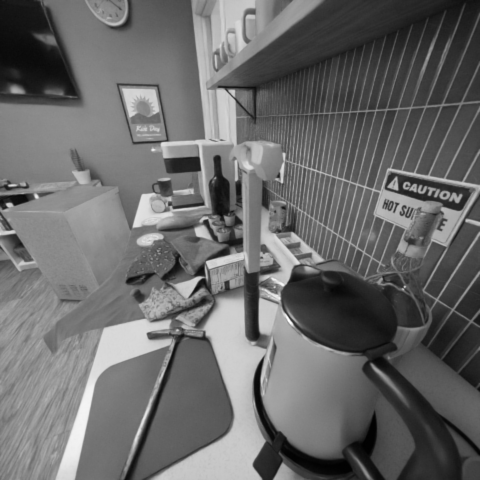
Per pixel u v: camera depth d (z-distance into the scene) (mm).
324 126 587
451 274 363
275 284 582
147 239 807
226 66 674
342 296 231
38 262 1598
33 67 1760
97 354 422
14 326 1623
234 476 276
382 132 433
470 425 318
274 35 391
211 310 513
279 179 883
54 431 1074
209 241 745
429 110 354
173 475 278
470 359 362
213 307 521
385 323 204
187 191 1366
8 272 2204
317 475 259
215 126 2251
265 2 519
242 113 1170
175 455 291
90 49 1845
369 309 217
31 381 1279
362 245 531
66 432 1067
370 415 246
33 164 2089
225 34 655
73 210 1437
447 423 316
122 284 598
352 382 203
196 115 2281
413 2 291
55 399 1191
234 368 391
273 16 528
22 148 2015
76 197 1620
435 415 156
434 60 340
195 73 2113
